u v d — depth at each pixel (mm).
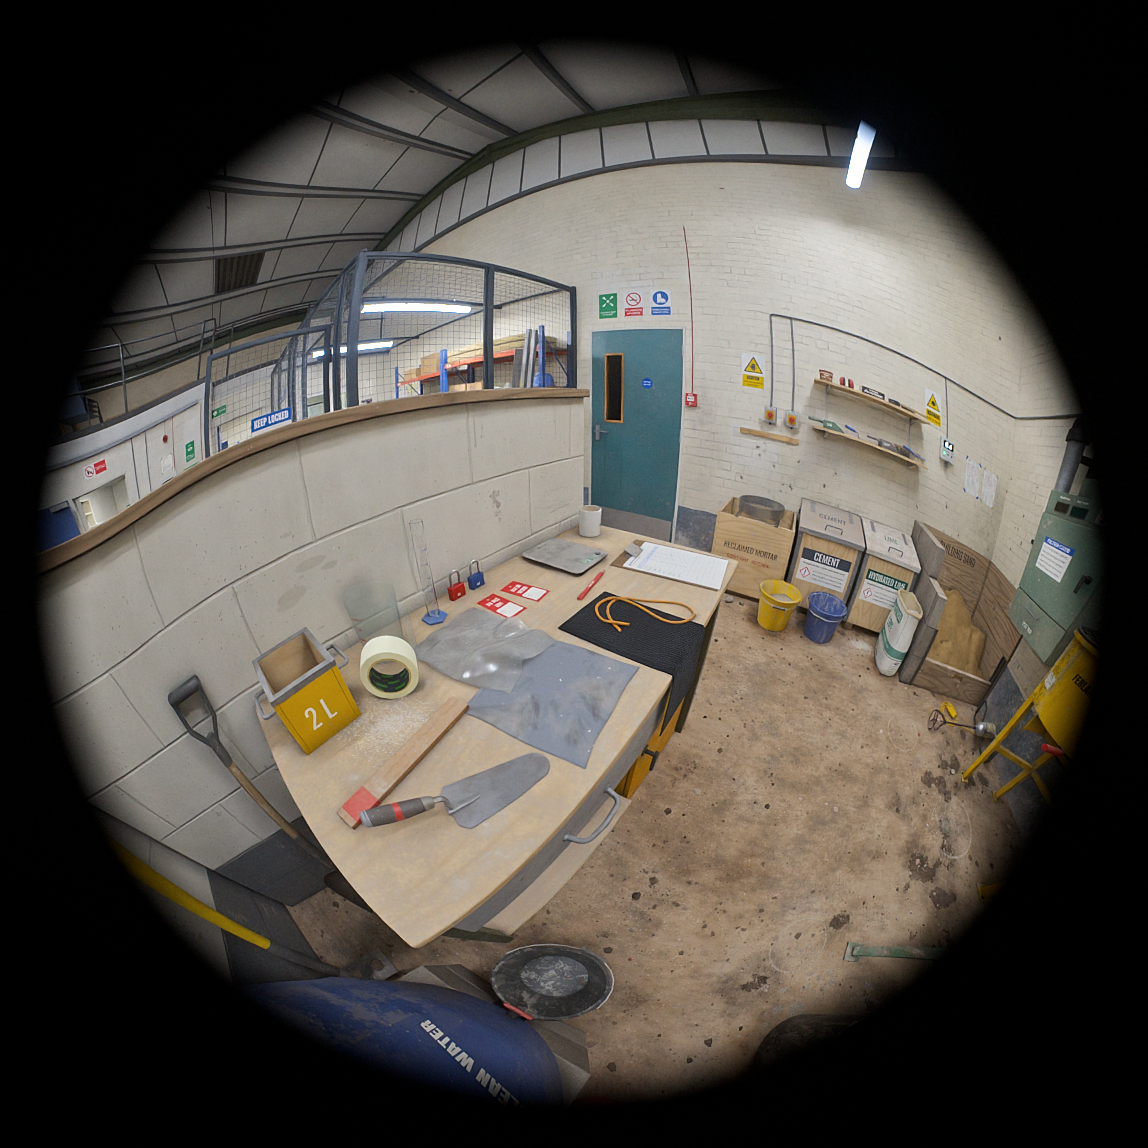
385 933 515
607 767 489
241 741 452
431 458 790
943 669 1190
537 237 2523
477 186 2301
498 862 340
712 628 1204
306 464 533
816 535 1995
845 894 480
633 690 636
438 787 441
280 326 4317
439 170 1981
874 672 1624
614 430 3161
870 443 1667
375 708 568
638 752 706
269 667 470
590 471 3491
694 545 3148
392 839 343
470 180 2250
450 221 2852
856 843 697
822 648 1920
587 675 673
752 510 2285
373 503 696
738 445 2552
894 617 1558
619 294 2491
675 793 1205
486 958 526
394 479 724
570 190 1962
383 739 508
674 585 977
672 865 908
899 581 1663
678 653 716
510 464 1017
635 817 1122
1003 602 840
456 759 492
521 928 679
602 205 1968
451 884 297
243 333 3430
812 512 2157
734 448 2583
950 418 1117
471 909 268
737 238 1584
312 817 328
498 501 1022
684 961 483
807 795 1048
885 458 1778
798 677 1723
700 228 1701
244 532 448
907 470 1655
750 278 1777
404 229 3292
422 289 3708
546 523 1241
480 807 417
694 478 2901
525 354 2600
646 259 2164
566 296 2765
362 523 686
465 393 782
